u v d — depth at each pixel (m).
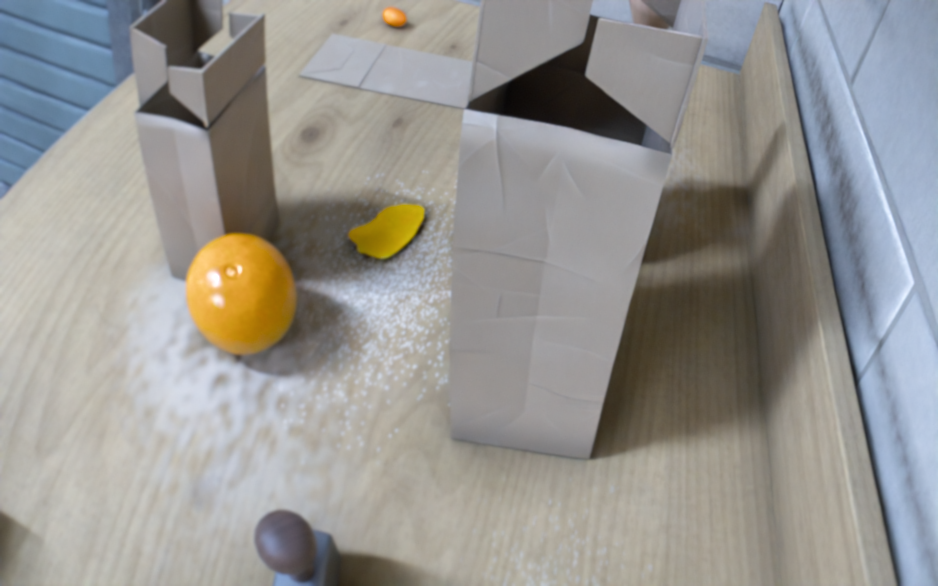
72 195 0.364
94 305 0.316
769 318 0.565
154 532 0.237
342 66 0.663
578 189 0.310
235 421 0.323
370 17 0.768
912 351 0.386
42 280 0.298
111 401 0.277
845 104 0.612
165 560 0.229
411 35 0.772
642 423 0.468
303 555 0.226
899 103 0.497
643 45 0.277
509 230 0.314
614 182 0.310
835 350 0.437
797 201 0.570
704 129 0.845
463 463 0.383
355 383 0.392
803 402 0.443
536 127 0.288
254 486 0.298
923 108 0.456
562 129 0.292
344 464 0.342
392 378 0.409
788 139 0.650
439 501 0.354
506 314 0.344
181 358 0.332
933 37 0.467
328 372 0.388
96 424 0.259
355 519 0.318
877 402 0.409
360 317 0.436
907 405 0.374
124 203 0.393
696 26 0.309
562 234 0.322
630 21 0.979
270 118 0.554
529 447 0.408
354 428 0.366
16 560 0.156
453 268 0.318
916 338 0.386
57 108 0.799
